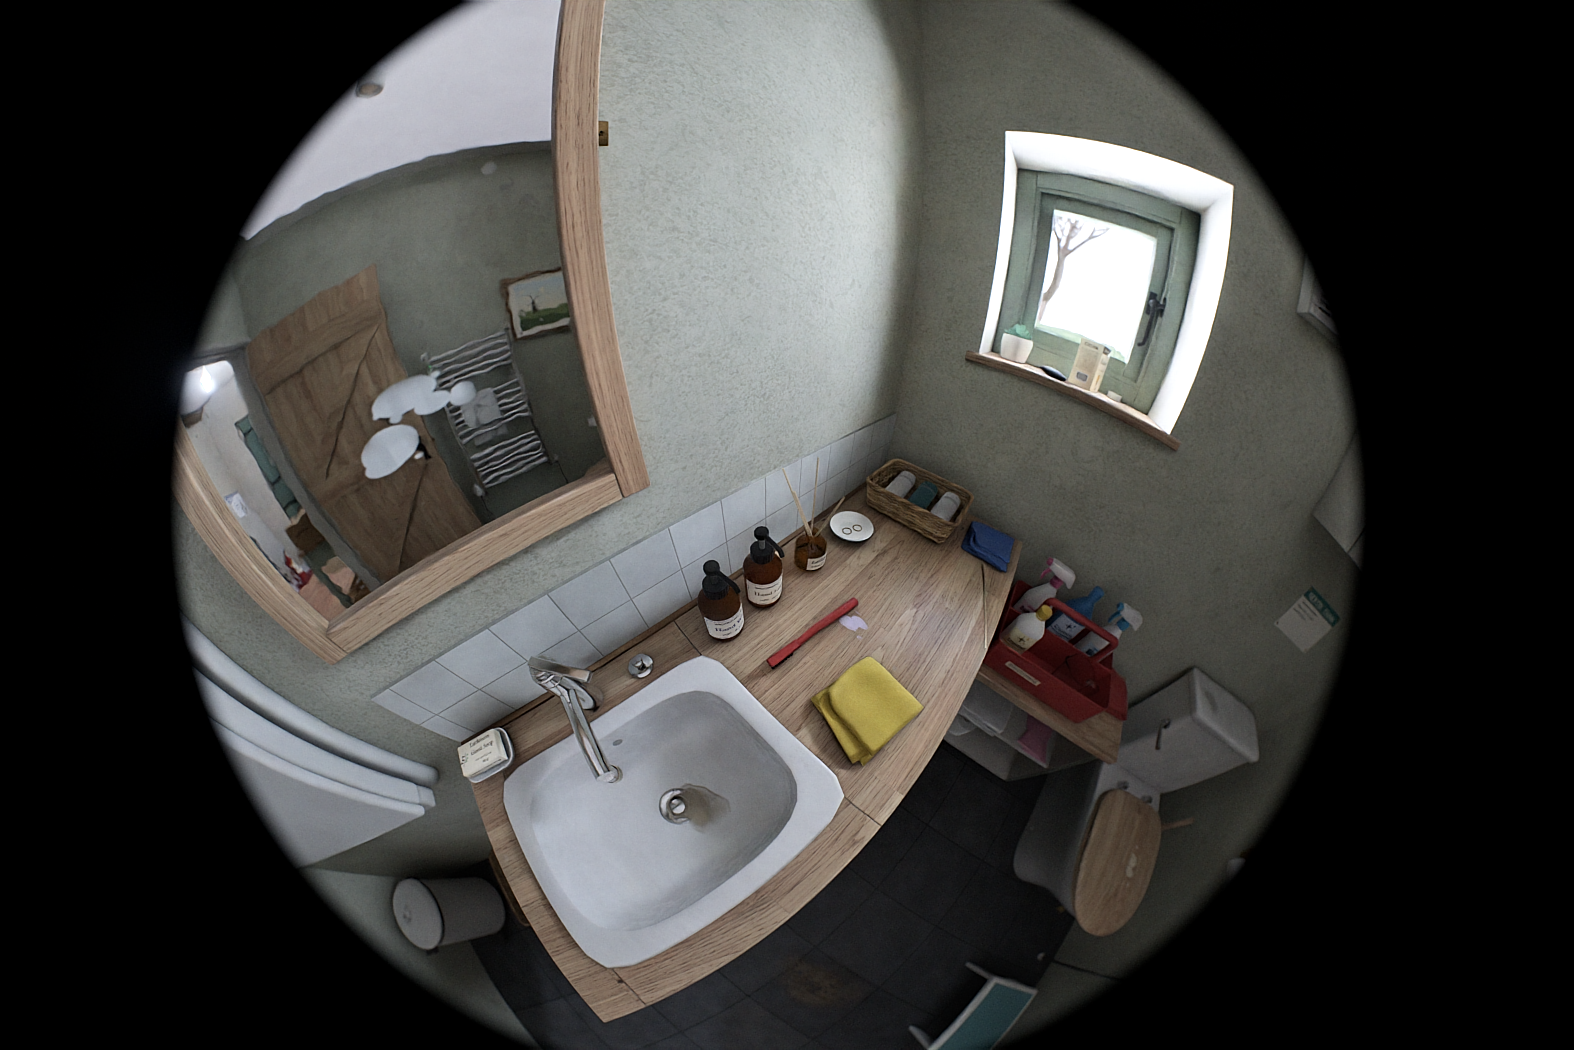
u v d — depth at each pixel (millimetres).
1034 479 602
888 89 215
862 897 471
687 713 451
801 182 282
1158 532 366
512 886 125
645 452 361
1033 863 354
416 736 209
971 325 558
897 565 628
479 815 335
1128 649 468
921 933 313
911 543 681
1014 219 426
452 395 168
